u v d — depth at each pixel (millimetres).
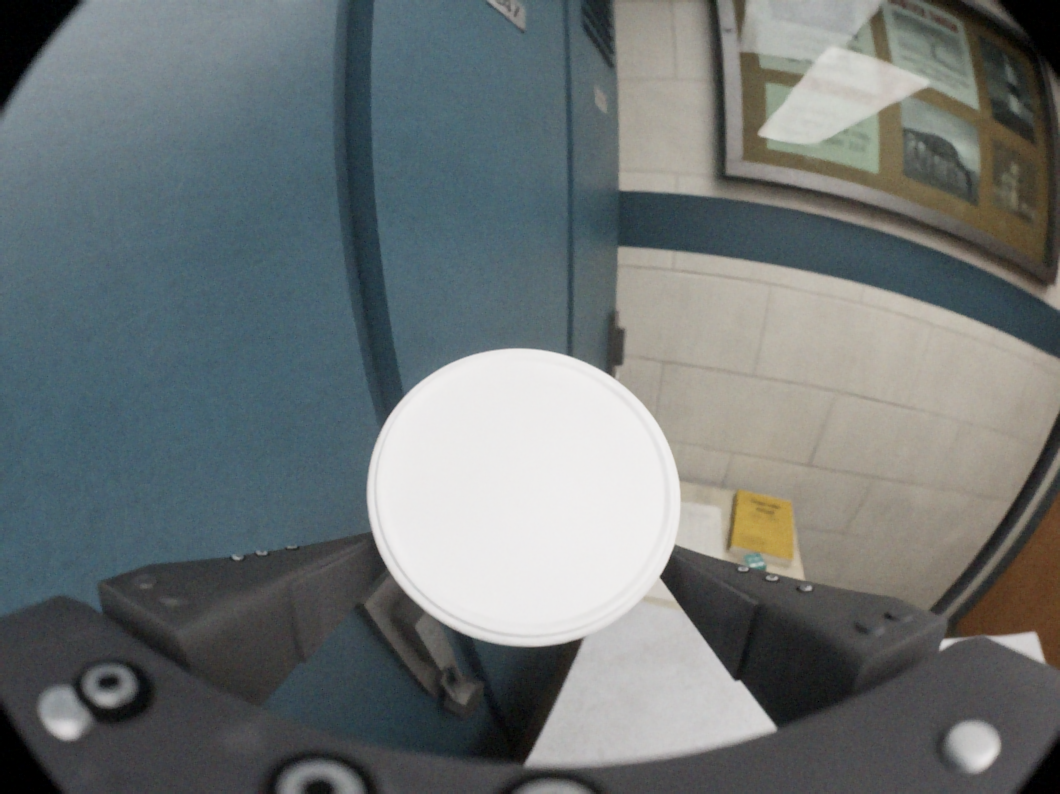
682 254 665
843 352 607
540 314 378
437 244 207
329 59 97
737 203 573
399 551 79
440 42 148
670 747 254
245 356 112
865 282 525
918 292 473
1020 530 453
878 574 770
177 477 89
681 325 734
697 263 661
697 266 664
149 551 76
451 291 231
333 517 167
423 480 89
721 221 603
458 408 100
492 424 99
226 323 102
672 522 92
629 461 100
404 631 211
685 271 679
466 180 216
